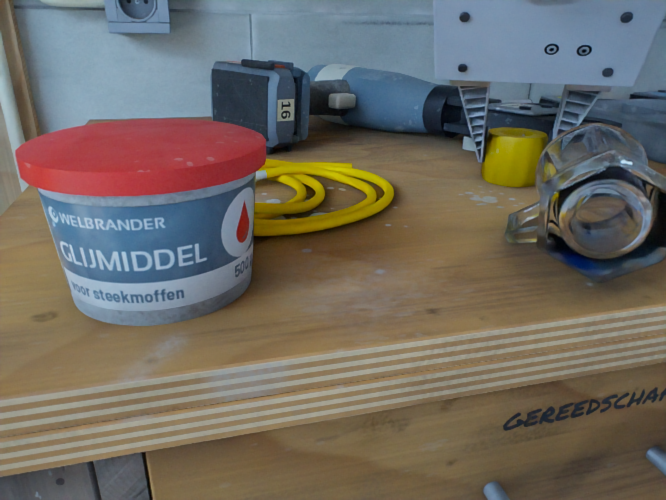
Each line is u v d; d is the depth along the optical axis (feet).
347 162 1.616
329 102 1.957
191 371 0.649
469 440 0.887
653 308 0.817
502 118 1.567
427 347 0.730
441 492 0.922
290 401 0.705
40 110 2.174
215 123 0.884
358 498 0.873
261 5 2.232
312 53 2.363
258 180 1.344
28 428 0.620
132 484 0.782
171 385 0.647
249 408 0.692
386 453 0.848
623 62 1.008
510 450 0.925
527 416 0.899
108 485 0.771
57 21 2.066
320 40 2.350
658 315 0.826
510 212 1.211
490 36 1.030
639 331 0.830
